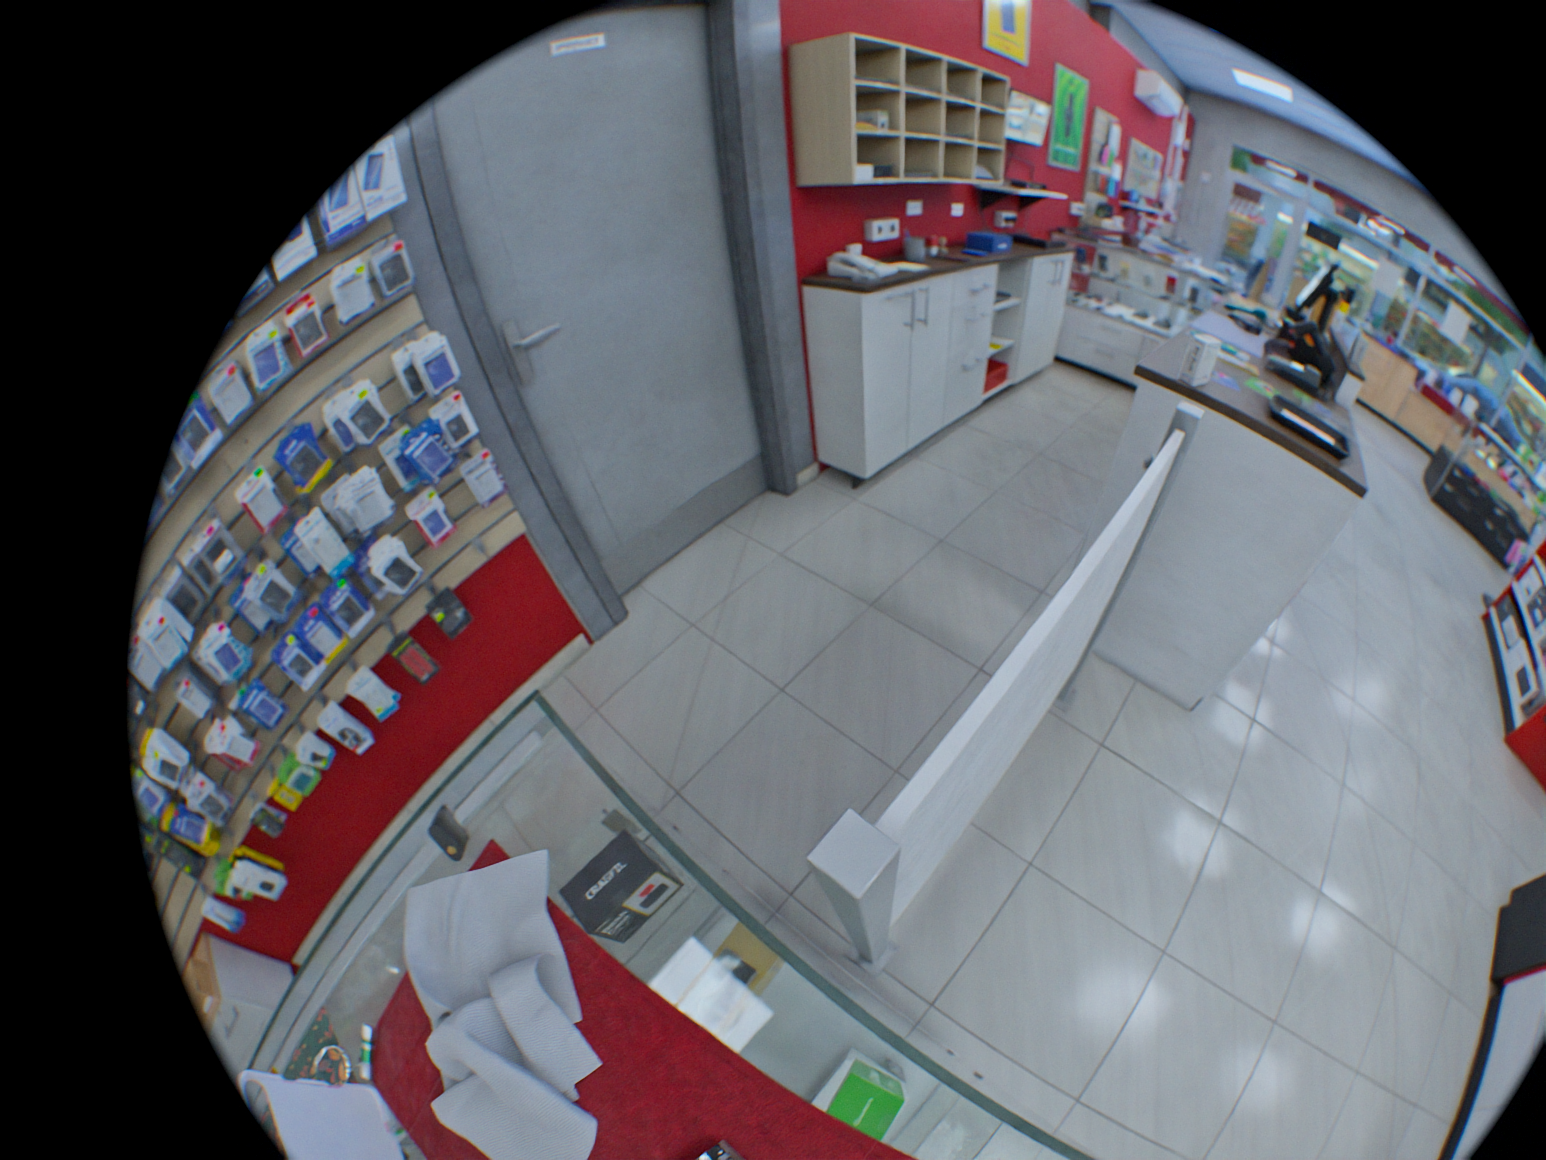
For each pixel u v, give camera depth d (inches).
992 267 70.68
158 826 14.49
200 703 18.32
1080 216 97.23
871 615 69.06
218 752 20.47
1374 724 58.74
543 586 55.43
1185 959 44.42
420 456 29.08
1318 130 63.19
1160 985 43.23
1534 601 51.65
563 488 53.95
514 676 58.07
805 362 68.66
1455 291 74.74
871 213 56.96
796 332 63.22
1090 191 92.08
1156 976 43.78
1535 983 22.27
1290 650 66.28
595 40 15.43
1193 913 46.99
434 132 12.51
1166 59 65.34
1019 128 56.25
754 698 62.11
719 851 51.91
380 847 47.46
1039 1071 39.68
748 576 73.51
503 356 35.38
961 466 88.91
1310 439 31.56
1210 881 48.73
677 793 55.46
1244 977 42.51
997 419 99.62
